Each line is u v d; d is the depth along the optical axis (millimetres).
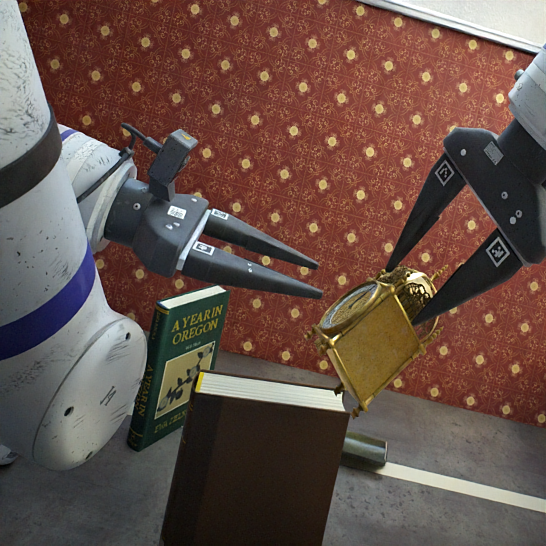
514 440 1064
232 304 1091
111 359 358
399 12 1084
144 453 753
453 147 489
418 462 908
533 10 1250
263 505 532
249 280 435
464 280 458
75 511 632
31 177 265
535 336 1137
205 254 423
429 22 1095
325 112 1089
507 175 441
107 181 427
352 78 1090
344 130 1093
